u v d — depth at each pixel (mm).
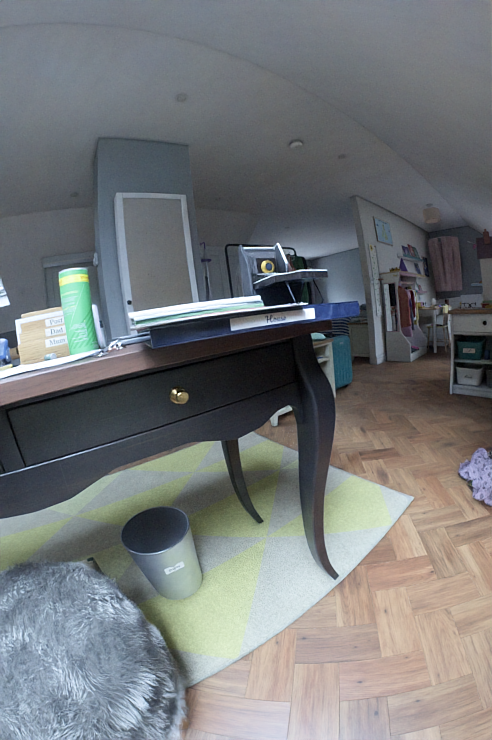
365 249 3165
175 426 377
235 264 3980
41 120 902
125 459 335
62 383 244
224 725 261
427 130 1047
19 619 225
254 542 915
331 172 2398
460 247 4287
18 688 104
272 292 529
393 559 706
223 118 1424
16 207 1705
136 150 1475
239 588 705
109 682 184
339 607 582
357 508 1005
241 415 444
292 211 3576
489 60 249
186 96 1130
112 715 139
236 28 562
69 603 293
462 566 571
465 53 284
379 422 1784
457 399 1858
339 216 3896
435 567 613
